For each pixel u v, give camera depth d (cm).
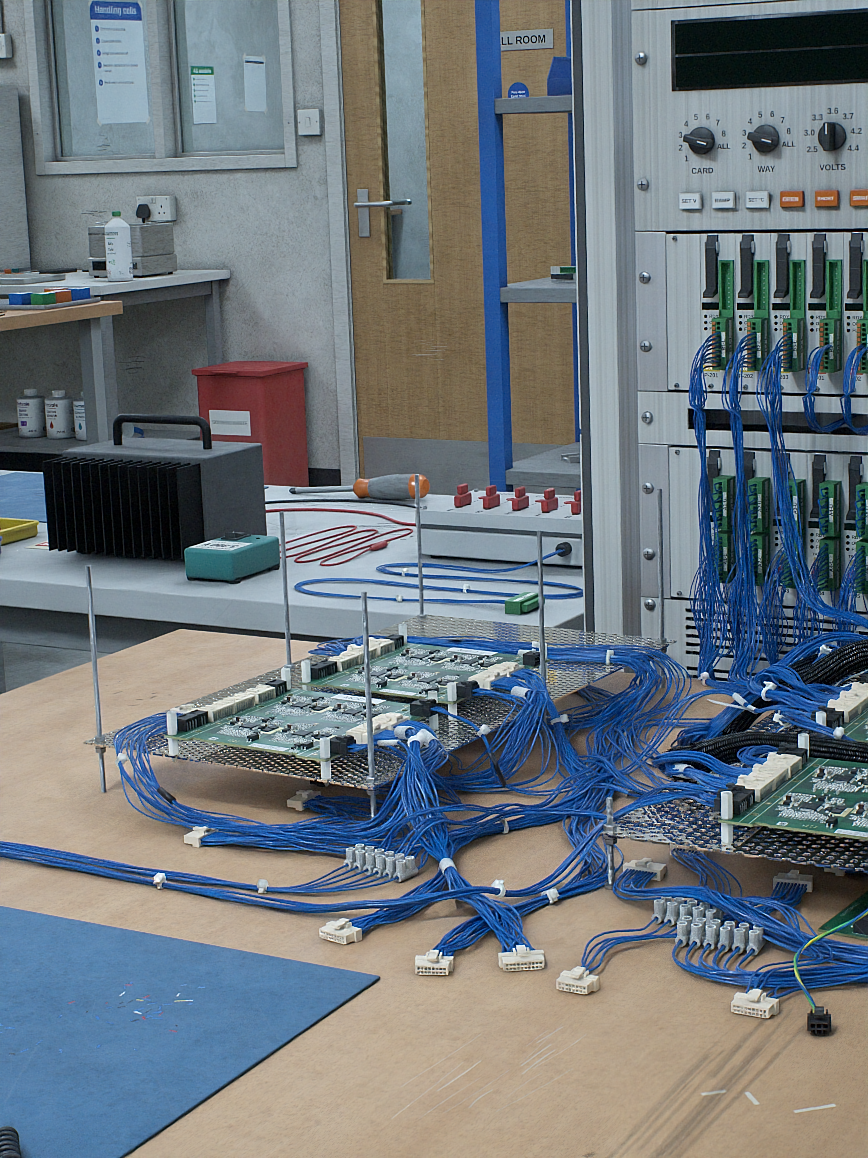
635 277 178.1
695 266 175.0
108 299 701.6
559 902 122.4
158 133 759.0
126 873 130.0
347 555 227.1
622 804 139.8
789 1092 97.3
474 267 709.1
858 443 171.2
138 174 768.1
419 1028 105.8
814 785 126.0
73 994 111.2
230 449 227.3
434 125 706.1
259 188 744.1
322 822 134.5
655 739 147.7
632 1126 94.6
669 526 180.7
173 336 774.5
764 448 189.2
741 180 171.6
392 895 124.6
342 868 129.5
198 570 215.9
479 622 177.5
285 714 145.8
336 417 746.9
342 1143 94.0
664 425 179.2
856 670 148.1
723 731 149.5
